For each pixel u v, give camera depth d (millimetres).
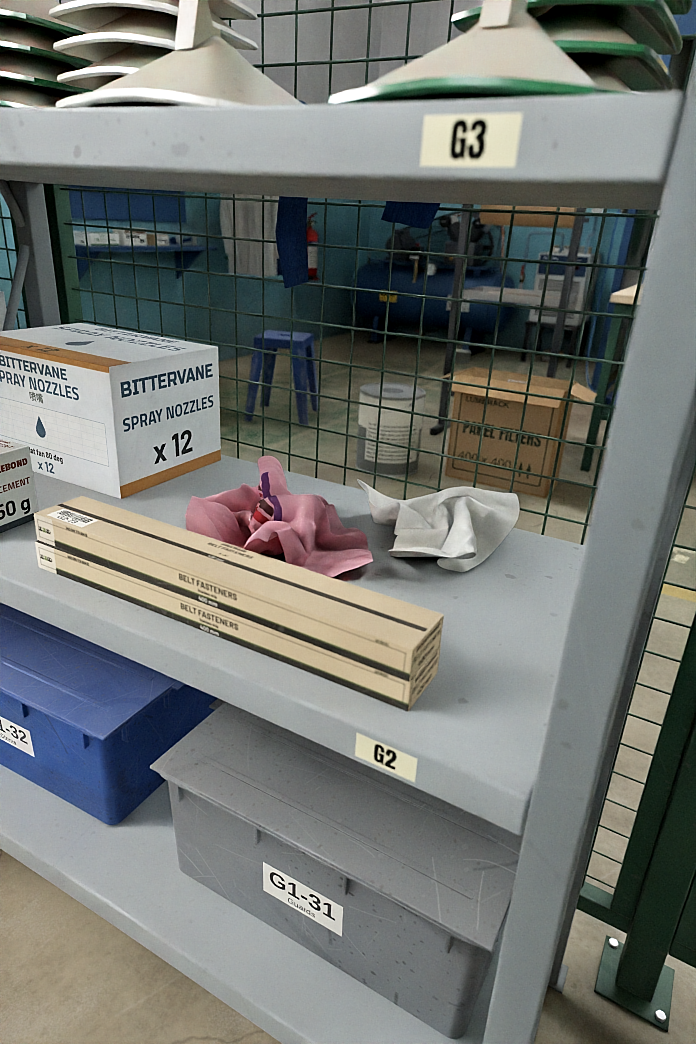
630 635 383
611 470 358
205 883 826
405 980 695
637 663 814
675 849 928
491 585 725
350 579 721
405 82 362
